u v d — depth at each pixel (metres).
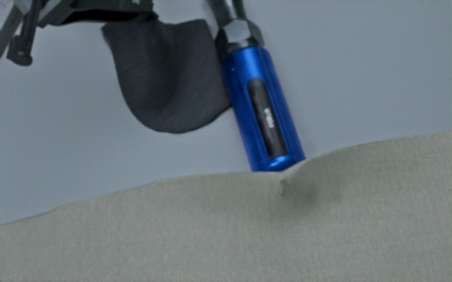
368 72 0.639
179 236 0.579
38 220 0.587
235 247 0.575
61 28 0.662
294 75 0.639
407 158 0.591
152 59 0.586
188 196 0.583
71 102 0.631
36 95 0.635
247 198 0.573
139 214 0.586
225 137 0.616
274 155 0.559
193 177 0.577
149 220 0.584
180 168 0.605
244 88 0.586
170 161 0.608
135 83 0.604
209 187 0.577
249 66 0.592
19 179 0.603
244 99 0.584
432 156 0.592
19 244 0.579
